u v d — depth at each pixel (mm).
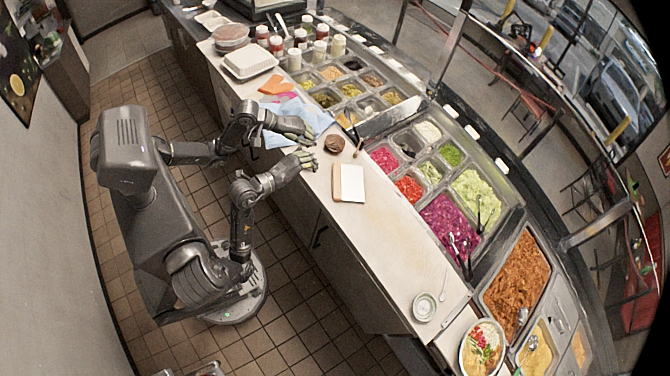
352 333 1474
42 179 1319
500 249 795
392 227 848
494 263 771
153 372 1322
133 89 2667
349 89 1324
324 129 1023
